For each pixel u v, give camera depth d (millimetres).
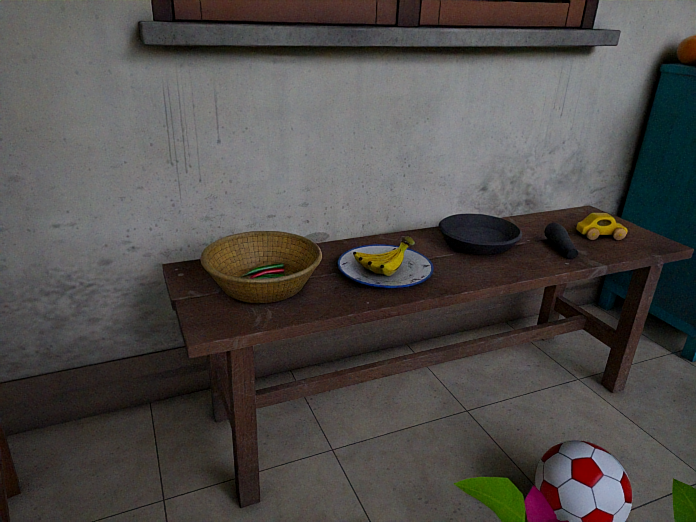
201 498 1210
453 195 1615
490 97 1526
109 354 1390
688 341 1747
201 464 1297
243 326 1022
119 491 1222
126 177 1230
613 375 1577
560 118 1656
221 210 1350
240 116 1274
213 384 1372
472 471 1304
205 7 1159
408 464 1317
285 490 1236
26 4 1037
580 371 1680
